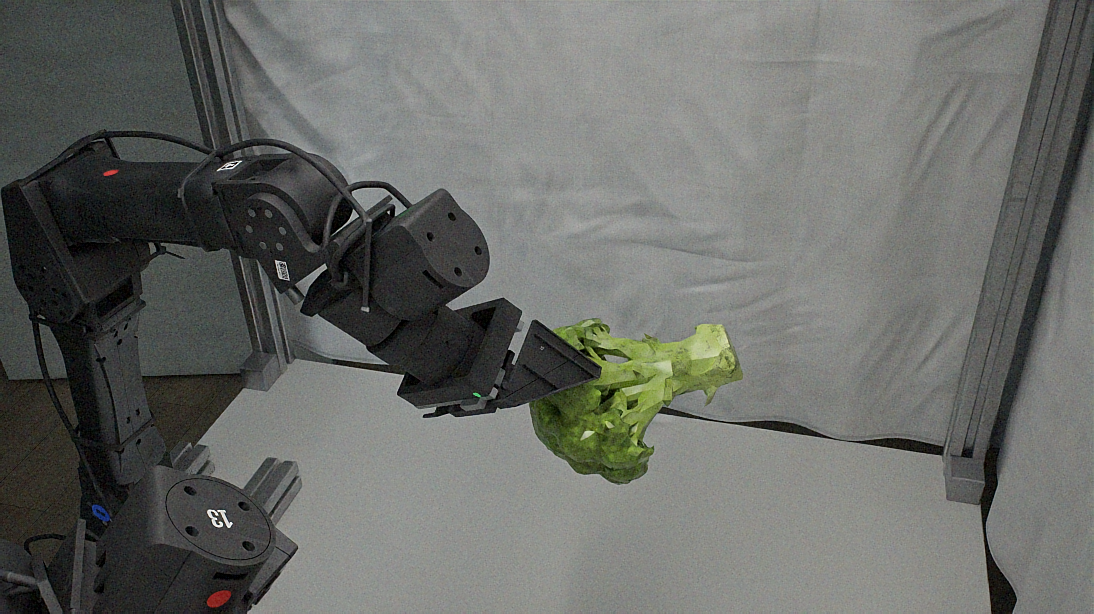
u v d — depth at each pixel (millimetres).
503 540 1134
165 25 2359
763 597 1057
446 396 744
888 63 1002
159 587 462
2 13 2341
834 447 1246
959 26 973
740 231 1144
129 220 740
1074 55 916
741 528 1139
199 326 2824
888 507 1159
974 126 1024
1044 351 972
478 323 765
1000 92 999
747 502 1172
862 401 1221
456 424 1304
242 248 705
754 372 1249
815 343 1209
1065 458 932
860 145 1058
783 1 1001
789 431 2649
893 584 1066
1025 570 1024
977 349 1094
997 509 1084
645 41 1069
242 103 1223
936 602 1045
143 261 841
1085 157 963
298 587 1086
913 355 1186
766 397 1271
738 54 1038
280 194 661
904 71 1001
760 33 1020
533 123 1150
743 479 1204
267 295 1336
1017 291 1046
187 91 2448
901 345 1179
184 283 2746
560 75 1111
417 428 1299
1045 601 910
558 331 817
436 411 792
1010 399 2488
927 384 1204
